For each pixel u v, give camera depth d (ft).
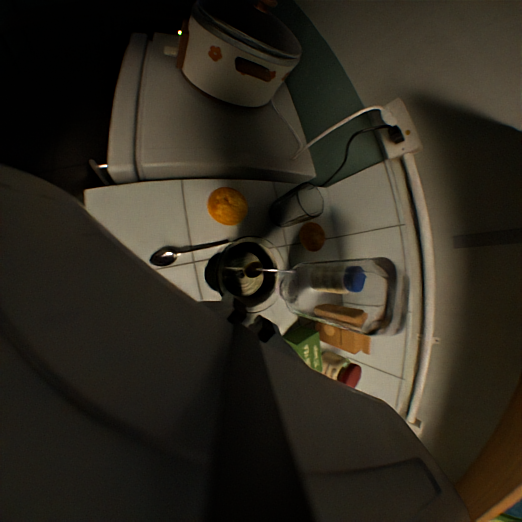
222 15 0.397
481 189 0.485
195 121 0.892
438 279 0.793
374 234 1.134
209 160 0.938
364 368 1.348
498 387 0.388
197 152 0.901
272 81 0.804
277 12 1.063
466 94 0.357
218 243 0.942
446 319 0.752
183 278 0.848
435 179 0.698
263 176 1.265
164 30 2.327
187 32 0.499
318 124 1.328
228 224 0.930
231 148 1.012
